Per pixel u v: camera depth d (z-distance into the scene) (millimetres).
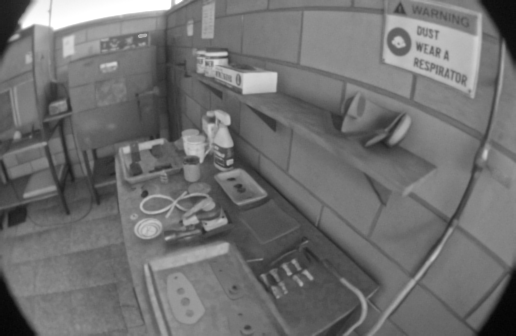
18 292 1031
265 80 802
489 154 315
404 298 549
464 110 352
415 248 513
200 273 644
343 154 458
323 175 787
